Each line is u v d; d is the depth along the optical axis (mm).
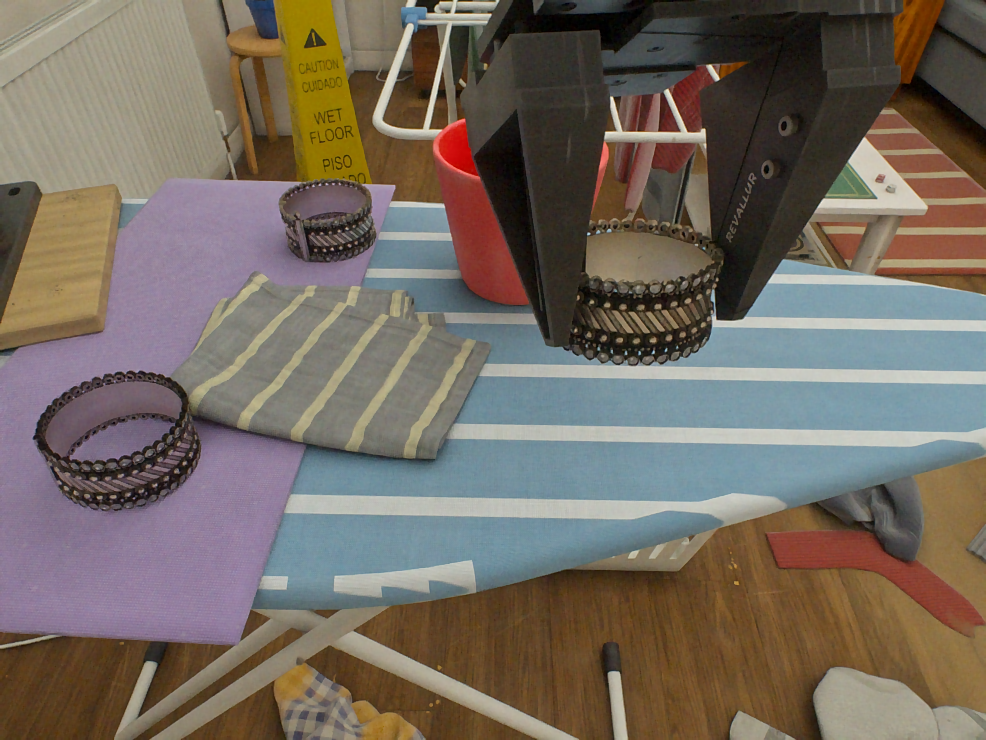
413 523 318
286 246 491
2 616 281
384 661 749
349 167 1938
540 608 1241
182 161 2000
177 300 444
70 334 412
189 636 275
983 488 1448
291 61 1714
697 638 1200
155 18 1842
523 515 322
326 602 297
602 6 179
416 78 2965
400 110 2956
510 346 413
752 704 1117
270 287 435
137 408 356
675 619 1226
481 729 1087
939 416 371
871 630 1212
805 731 1087
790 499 337
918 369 399
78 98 1511
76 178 1508
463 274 448
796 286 461
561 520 320
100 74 1596
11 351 408
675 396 382
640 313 230
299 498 329
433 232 511
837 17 186
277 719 1097
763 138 218
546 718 1100
